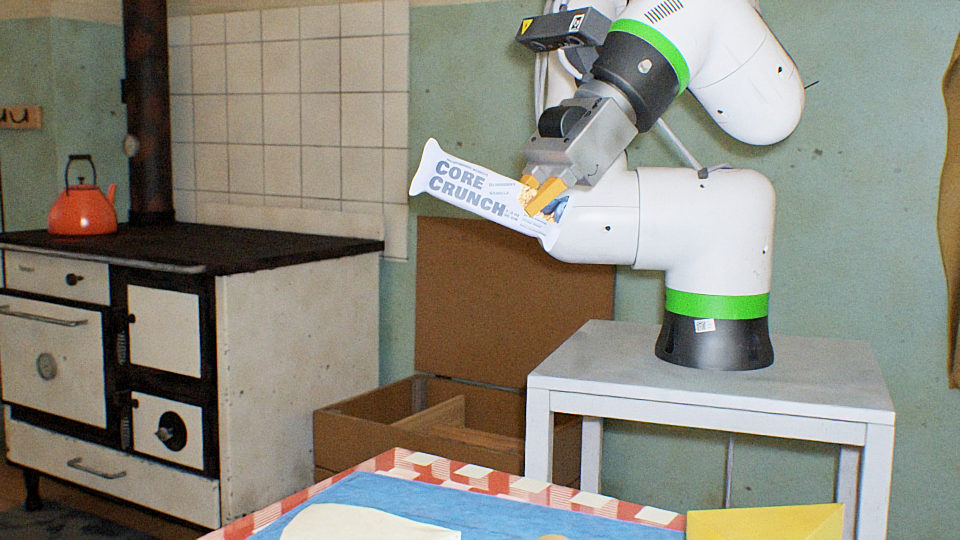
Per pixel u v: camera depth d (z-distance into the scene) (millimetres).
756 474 2086
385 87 2493
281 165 2726
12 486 2824
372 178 2552
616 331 1395
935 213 1833
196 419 2131
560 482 2060
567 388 1119
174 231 2654
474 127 2374
